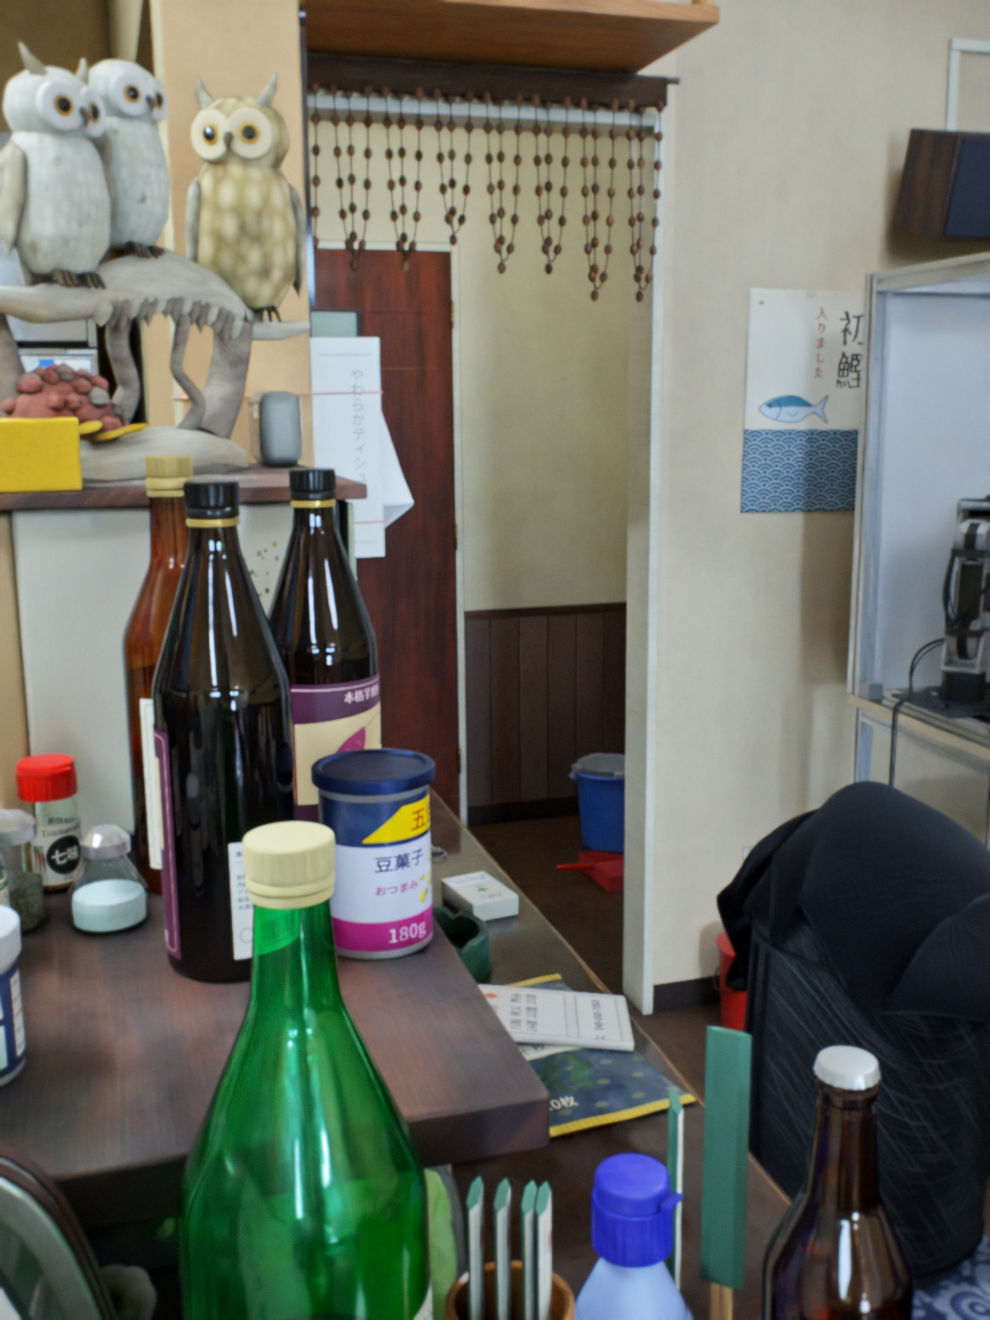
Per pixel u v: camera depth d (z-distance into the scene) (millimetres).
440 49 2597
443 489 4465
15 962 658
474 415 4449
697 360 2992
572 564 4651
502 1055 677
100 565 938
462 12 2350
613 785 4374
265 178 1147
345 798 777
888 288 2697
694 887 3247
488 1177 964
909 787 3378
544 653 4683
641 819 3191
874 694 2876
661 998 3276
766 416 3065
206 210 1145
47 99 942
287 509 970
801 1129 1241
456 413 4429
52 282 990
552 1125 1025
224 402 1168
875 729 3315
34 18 2813
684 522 3057
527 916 1450
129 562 944
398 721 4572
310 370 1327
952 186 2815
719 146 2913
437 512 4474
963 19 3026
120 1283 796
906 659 2974
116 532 937
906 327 2820
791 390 3072
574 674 4732
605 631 4736
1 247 2022
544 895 4057
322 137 4141
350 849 782
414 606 4512
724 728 3189
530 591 4624
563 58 2675
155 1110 628
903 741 3346
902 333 2820
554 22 2419
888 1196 1218
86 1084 652
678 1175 657
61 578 932
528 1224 558
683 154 2893
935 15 3004
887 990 1168
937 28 3012
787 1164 1260
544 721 4732
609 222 2814
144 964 791
